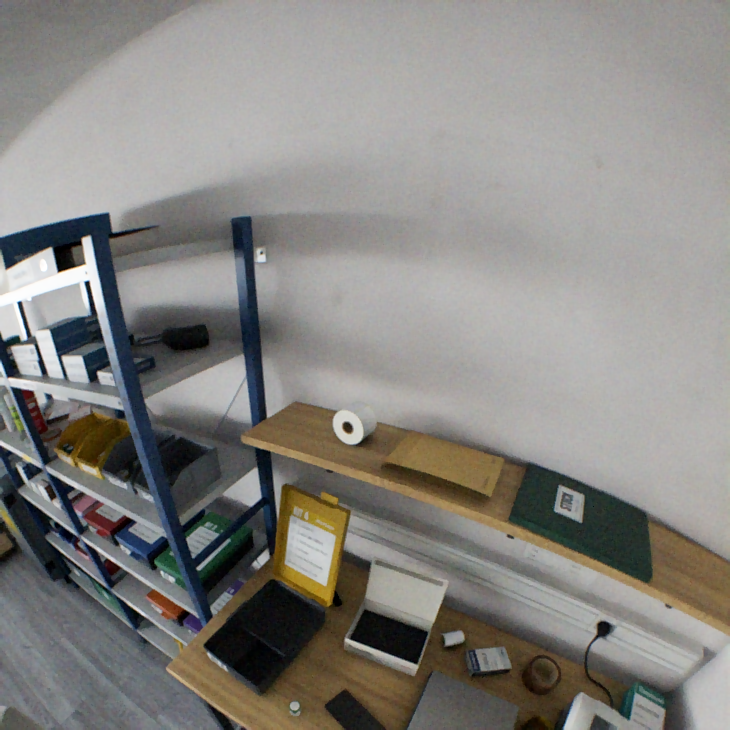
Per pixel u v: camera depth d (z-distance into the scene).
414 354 0.775
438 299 0.665
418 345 0.756
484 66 0.269
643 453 0.612
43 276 0.565
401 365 0.810
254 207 0.692
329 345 0.869
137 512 0.989
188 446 1.086
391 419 0.919
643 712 0.783
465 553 0.998
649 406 0.551
